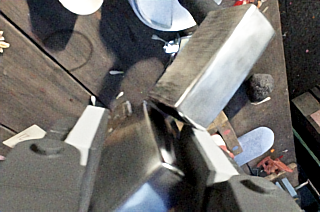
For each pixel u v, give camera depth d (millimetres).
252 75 583
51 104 464
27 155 50
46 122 490
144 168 73
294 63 1902
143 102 98
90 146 63
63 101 468
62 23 371
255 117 717
